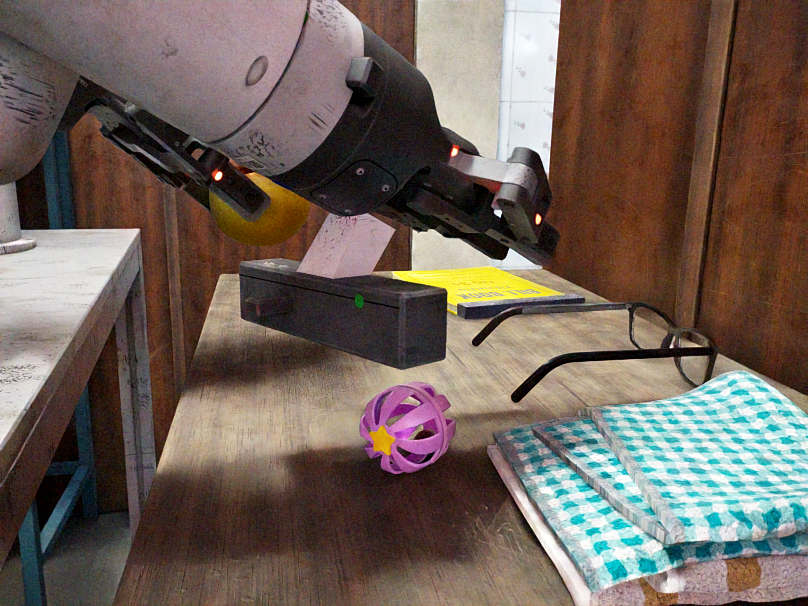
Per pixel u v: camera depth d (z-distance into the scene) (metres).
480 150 1.903
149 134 0.423
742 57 0.582
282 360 0.541
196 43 0.230
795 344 0.531
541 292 0.754
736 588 0.262
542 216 0.345
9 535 0.334
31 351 0.457
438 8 1.798
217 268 1.867
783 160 0.539
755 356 0.574
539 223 0.345
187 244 1.839
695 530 0.256
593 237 0.852
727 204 0.604
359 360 0.545
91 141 1.741
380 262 1.944
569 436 0.347
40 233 0.972
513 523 0.319
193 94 0.243
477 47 1.838
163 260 1.838
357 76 0.261
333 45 0.259
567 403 0.465
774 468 0.306
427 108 0.296
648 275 0.731
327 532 0.308
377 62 0.277
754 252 0.573
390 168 0.291
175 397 1.928
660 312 0.554
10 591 1.635
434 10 1.797
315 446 0.393
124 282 0.832
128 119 0.433
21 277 0.683
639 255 0.748
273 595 0.266
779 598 0.267
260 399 0.461
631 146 0.759
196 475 0.357
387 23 1.803
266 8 0.239
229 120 0.255
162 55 0.229
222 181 0.457
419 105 0.293
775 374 0.553
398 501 0.336
